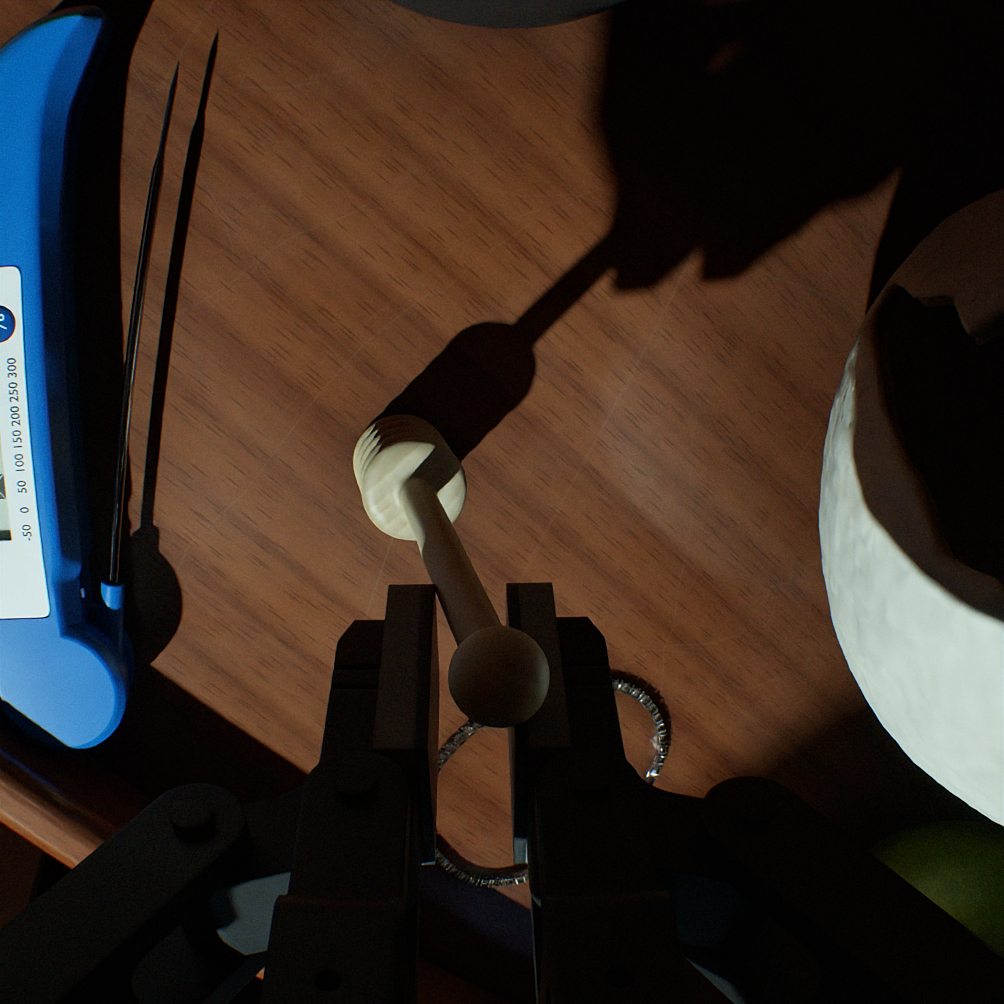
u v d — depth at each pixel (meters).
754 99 0.214
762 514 0.244
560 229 0.214
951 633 0.149
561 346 0.222
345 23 0.192
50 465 0.188
